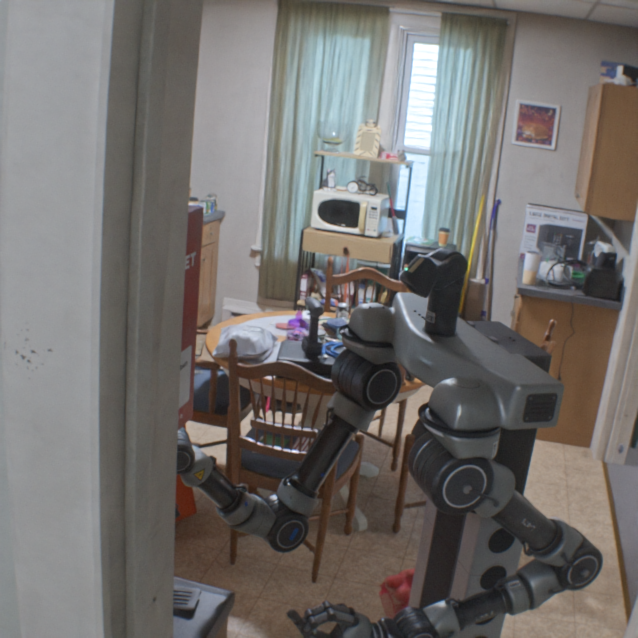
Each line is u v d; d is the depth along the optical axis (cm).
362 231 529.4
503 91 530.7
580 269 523.4
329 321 376.0
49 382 64.5
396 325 167.3
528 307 458.2
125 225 64.3
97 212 60.1
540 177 542.1
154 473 78.6
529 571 149.8
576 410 466.0
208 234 581.4
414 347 151.5
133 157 63.6
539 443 472.1
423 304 172.1
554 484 421.4
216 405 363.5
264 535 171.4
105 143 58.7
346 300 553.0
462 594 161.6
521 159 542.3
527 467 156.3
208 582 312.8
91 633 71.4
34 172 59.9
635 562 348.8
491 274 568.0
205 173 602.6
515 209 552.1
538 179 542.8
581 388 462.0
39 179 60.0
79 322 62.9
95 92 57.6
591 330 452.0
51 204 60.3
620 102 429.2
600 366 455.8
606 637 294.0
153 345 73.8
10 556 73.2
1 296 63.7
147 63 61.2
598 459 454.1
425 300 175.5
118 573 73.2
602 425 448.8
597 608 313.2
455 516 165.9
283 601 305.8
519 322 461.7
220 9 567.4
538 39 518.4
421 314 164.4
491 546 158.2
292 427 298.6
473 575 159.3
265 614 296.7
